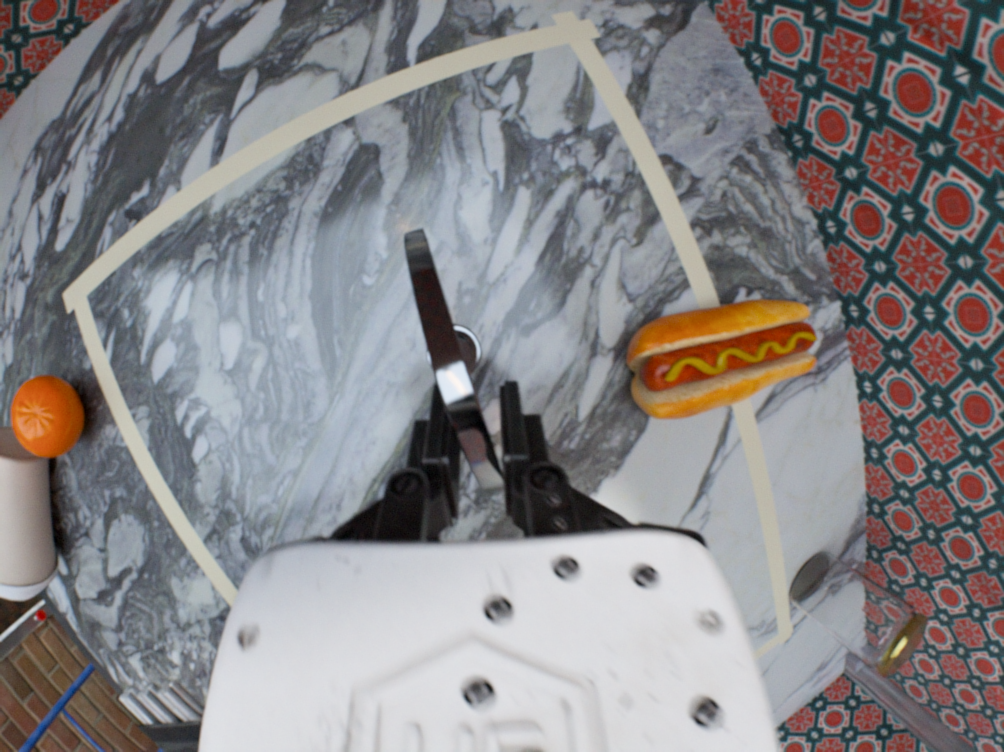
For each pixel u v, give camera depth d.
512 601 0.062
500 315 0.246
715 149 0.256
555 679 0.050
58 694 0.462
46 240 0.179
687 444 0.278
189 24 0.180
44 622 0.572
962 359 0.181
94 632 0.216
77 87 0.164
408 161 0.226
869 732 0.276
